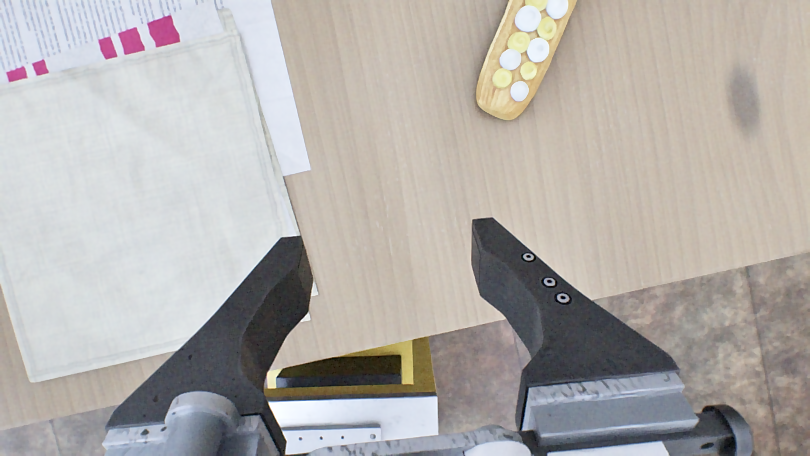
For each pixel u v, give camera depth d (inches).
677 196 11.66
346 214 11.70
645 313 42.44
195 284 11.70
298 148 11.58
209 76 11.33
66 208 11.56
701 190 11.65
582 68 11.45
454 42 11.41
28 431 43.27
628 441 4.25
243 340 5.27
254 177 11.50
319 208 11.69
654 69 11.45
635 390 4.37
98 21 11.37
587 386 4.44
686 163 11.61
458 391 42.97
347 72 11.46
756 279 42.22
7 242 11.62
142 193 11.53
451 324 11.89
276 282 6.03
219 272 11.68
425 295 11.84
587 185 11.65
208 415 4.07
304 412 23.94
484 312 11.87
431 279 11.81
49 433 43.28
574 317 5.15
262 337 5.79
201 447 3.85
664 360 4.58
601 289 11.83
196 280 11.69
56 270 11.68
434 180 11.64
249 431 4.33
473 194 11.66
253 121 11.40
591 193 11.66
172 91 11.36
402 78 11.47
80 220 11.58
